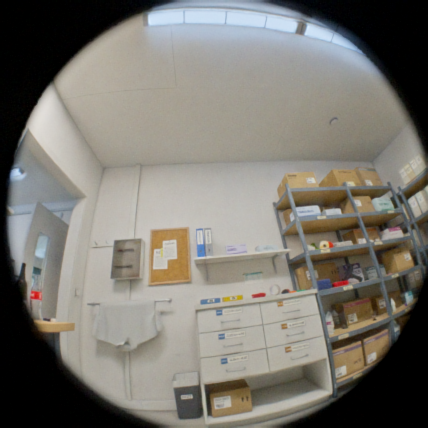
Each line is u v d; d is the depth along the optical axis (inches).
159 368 61.66
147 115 72.82
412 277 76.57
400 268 71.03
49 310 74.99
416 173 73.38
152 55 53.13
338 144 99.18
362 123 85.80
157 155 93.75
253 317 54.33
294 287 76.71
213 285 75.91
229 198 93.99
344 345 56.47
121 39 46.58
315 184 82.56
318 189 79.46
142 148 88.26
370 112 79.43
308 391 51.37
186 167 100.01
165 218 86.62
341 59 57.33
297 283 78.81
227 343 50.83
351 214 75.54
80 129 72.74
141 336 61.76
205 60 56.90
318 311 56.18
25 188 98.57
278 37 51.55
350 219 78.08
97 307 68.21
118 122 73.45
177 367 62.39
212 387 51.28
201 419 48.73
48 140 53.95
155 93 65.04
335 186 86.51
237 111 76.28
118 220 84.28
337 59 57.50
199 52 54.39
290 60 58.57
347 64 58.89
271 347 51.16
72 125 67.56
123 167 96.92
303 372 63.72
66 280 62.99
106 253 77.50
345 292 78.39
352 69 60.55
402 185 94.24
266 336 52.30
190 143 89.32
